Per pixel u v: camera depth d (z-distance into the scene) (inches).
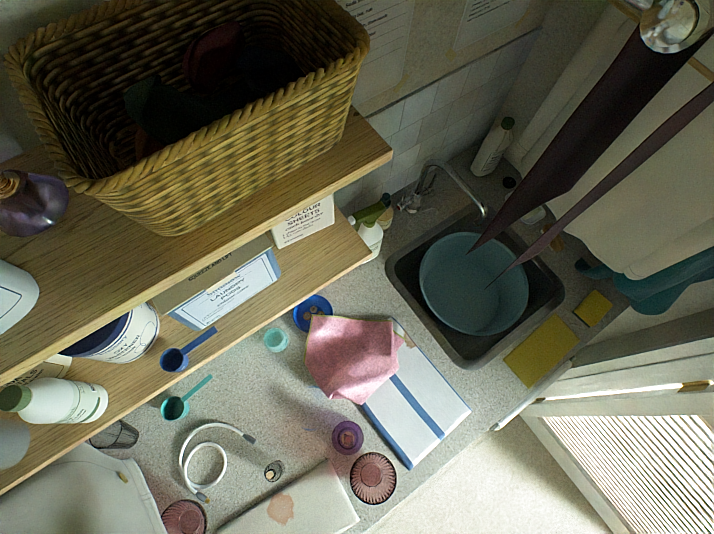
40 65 13.38
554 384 55.71
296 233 27.47
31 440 22.96
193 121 13.87
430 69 30.93
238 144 12.60
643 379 40.35
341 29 13.91
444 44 29.36
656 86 18.28
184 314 22.35
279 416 36.60
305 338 39.57
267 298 26.83
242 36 14.61
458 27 28.69
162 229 14.32
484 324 46.47
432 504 64.41
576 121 14.09
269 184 16.23
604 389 47.02
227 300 24.59
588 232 36.65
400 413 36.71
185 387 37.43
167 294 21.24
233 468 34.77
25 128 16.31
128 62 15.25
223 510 33.46
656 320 42.75
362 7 21.88
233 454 35.22
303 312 40.44
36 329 13.89
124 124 16.92
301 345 39.28
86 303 14.31
